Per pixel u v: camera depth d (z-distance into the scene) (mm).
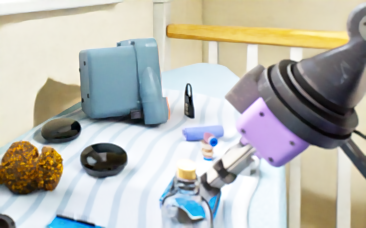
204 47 2041
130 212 337
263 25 1864
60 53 716
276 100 236
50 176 355
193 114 572
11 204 352
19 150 364
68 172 411
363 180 1656
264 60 1869
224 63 1983
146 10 1177
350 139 231
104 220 326
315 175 1762
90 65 543
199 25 1175
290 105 230
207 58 2034
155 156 448
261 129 247
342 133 222
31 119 634
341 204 979
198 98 677
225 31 1115
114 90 544
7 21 575
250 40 1076
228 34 1110
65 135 480
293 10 1785
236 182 385
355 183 1674
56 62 703
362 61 201
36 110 647
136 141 492
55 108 702
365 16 198
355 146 228
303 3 1760
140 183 387
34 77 640
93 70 542
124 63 557
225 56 1978
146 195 364
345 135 234
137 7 1102
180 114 594
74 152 461
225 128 534
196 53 1896
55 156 372
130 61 560
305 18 1758
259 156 256
